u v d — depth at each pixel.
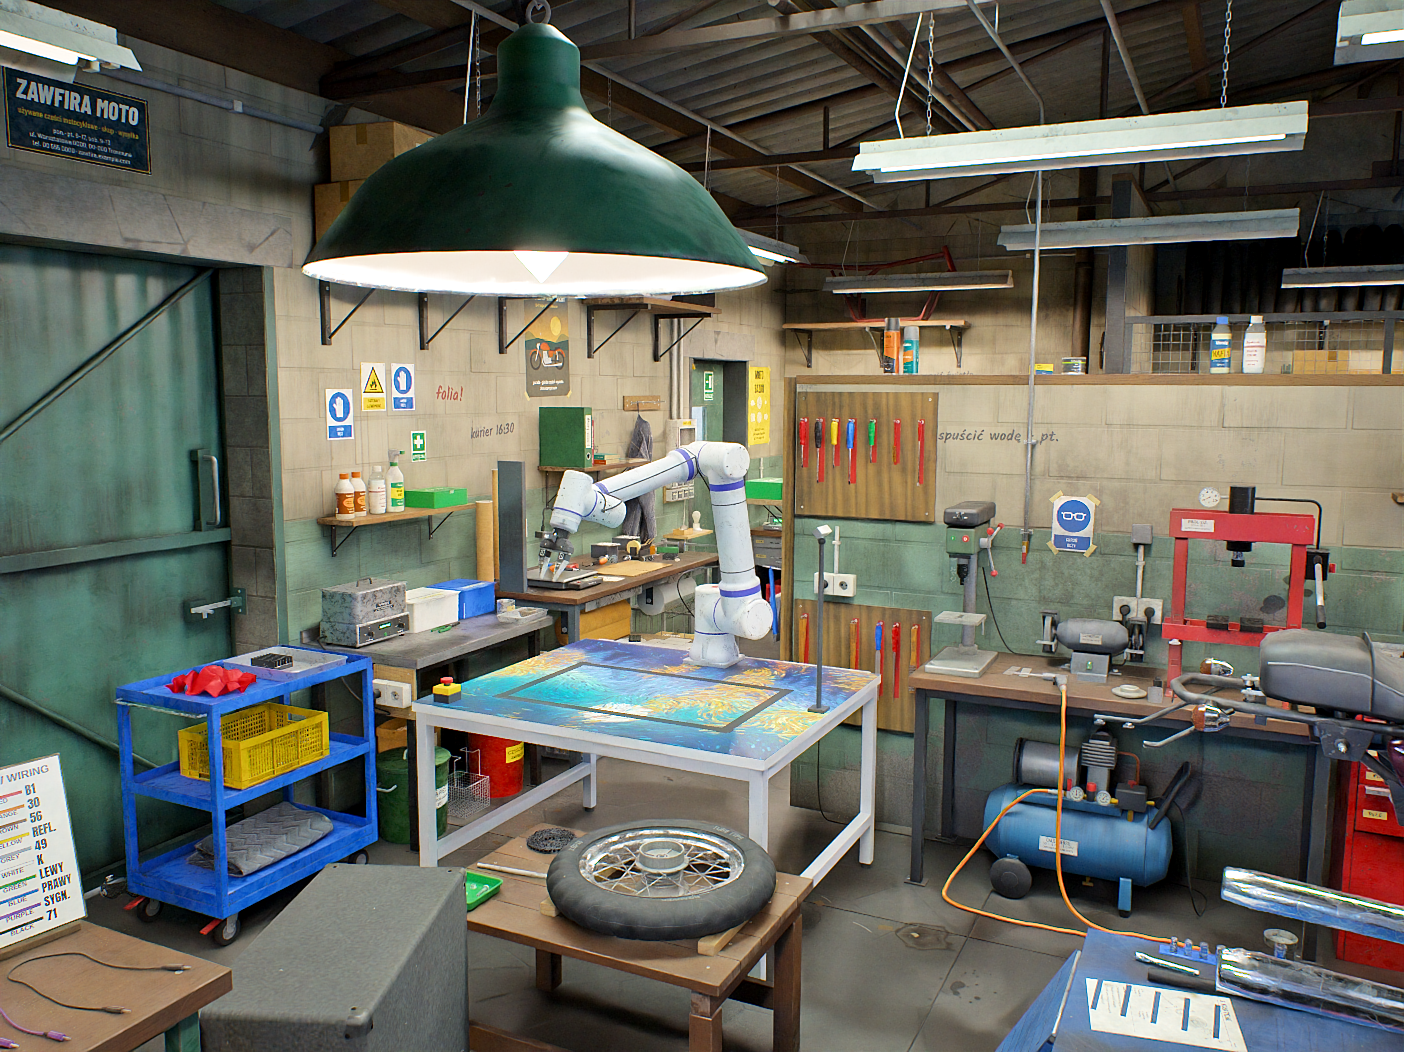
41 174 3.471
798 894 2.969
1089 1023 2.335
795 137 6.776
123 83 3.709
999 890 4.059
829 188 8.008
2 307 3.680
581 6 4.512
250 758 3.792
